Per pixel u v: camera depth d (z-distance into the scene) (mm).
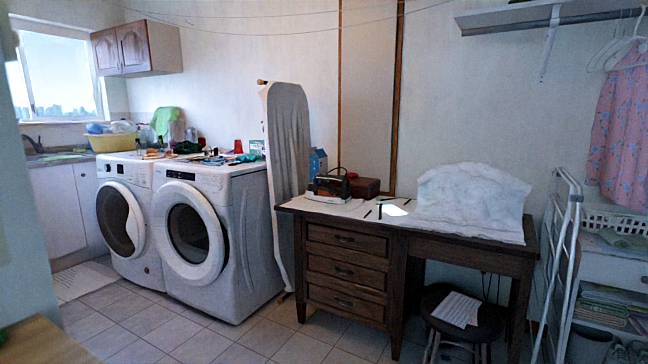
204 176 1767
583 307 1416
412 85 1905
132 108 3435
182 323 1941
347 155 2182
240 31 2482
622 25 1401
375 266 1579
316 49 2180
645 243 1277
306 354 1687
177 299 2152
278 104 1927
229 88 2660
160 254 2039
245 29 2454
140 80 3263
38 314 757
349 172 2201
